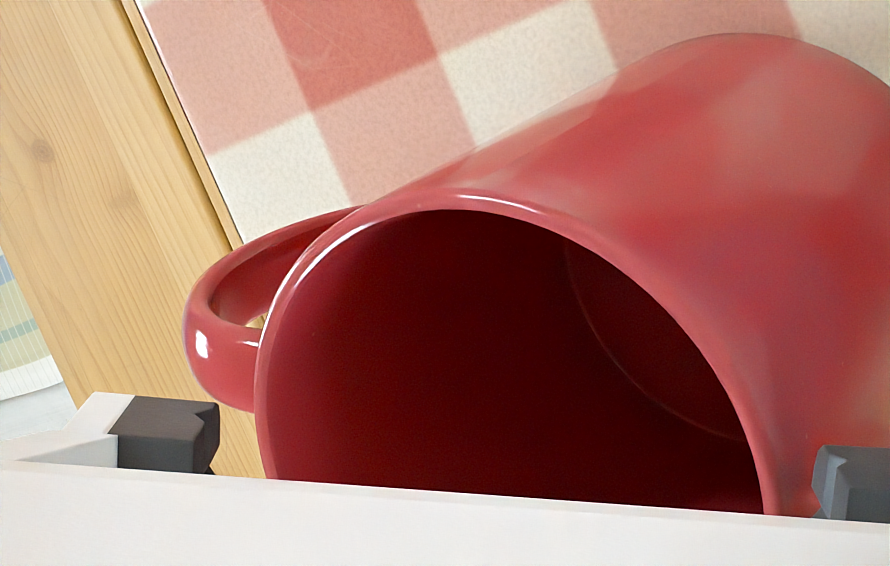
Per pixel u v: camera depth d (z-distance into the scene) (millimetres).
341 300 239
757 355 194
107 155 792
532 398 289
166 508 128
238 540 123
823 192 227
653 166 212
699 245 200
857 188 234
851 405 212
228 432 813
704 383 300
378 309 252
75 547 120
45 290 850
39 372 1560
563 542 126
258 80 337
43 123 808
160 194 782
